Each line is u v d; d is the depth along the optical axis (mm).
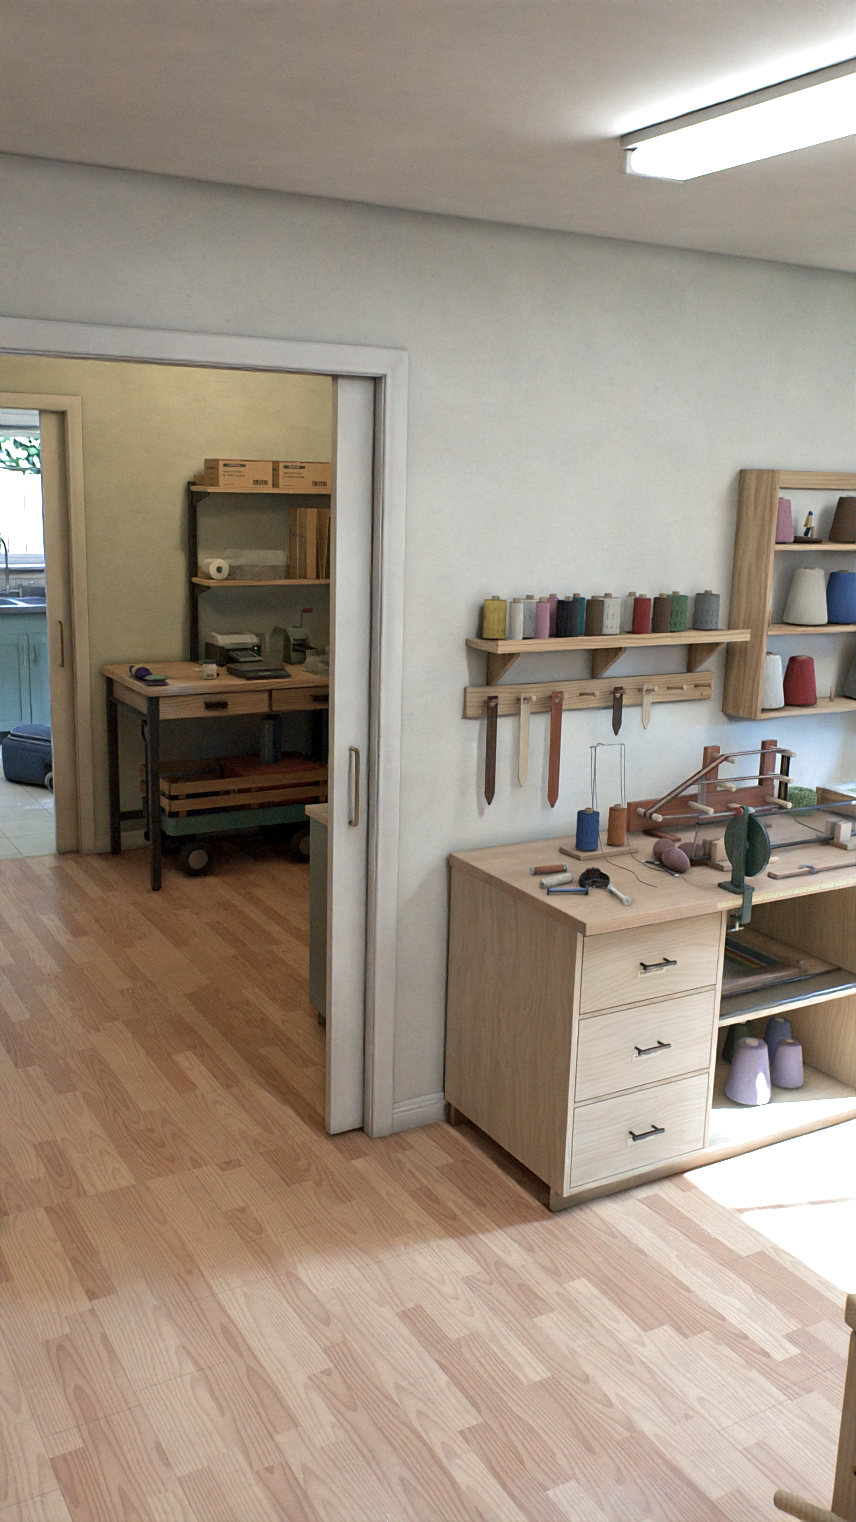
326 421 6287
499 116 2258
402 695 3348
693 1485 2370
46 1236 3079
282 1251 3046
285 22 1814
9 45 1947
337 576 3234
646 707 3696
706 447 3682
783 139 2118
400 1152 3505
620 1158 3250
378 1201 3266
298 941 5056
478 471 3326
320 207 2976
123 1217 3166
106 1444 2430
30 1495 2305
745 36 1820
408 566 3281
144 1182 3323
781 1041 3754
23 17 1823
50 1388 2573
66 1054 4033
